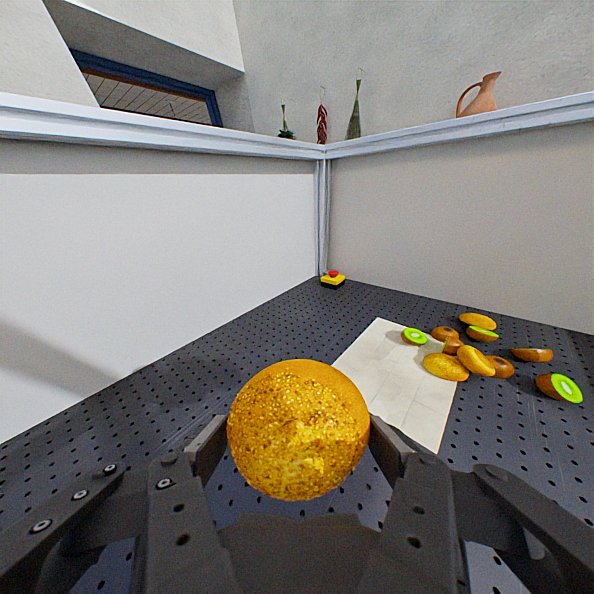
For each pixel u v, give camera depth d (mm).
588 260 410
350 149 519
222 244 485
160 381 426
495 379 385
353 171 578
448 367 383
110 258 339
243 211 491
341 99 1048
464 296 596
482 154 413
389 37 835
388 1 784
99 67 1069
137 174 321
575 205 380
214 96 1467
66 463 302
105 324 373
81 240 305
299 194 609
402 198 544
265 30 1068
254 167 465
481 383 379
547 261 447
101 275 339
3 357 294
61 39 762
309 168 596
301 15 953
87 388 394
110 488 61
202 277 481
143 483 66
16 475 292
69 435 338
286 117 1264
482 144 405
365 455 289
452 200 484
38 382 335
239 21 1114
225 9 1072
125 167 308
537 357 388
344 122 1099
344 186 619
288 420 88
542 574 50
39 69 754
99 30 877
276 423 88
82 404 390
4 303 275
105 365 401
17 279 275
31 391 333
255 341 521
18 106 205
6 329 286
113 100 2583
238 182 451
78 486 59
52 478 289
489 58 727
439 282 615
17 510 258
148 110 2947
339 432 87
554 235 418
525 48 676
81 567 53
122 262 354
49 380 345
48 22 731
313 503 248
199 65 1159
